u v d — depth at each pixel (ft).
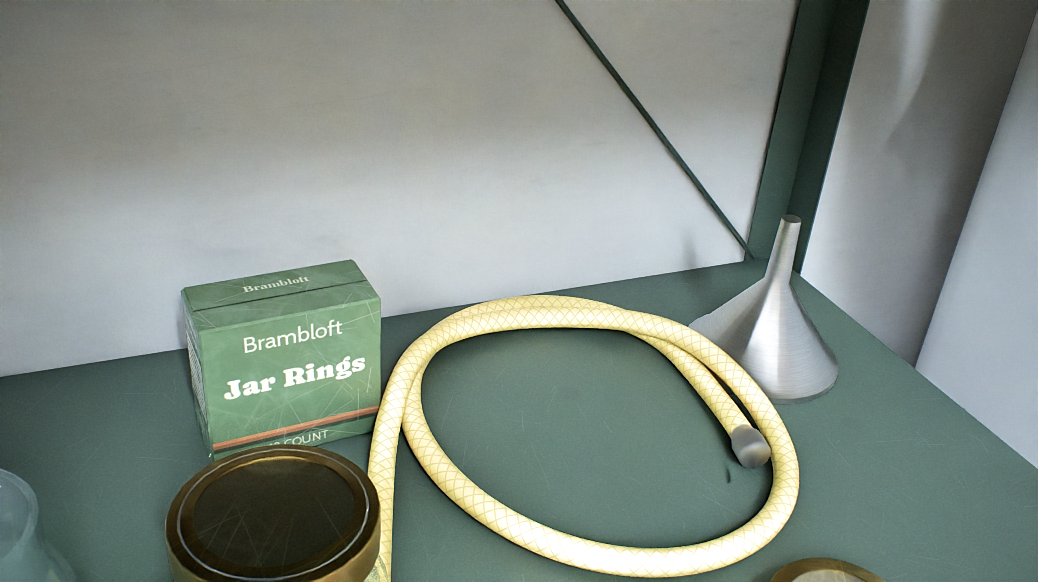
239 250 2.034
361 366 1.795
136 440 1.817
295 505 1.116
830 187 2.603
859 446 1.962
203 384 1.667
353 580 1.075
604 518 1.737
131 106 1.805
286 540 1.069
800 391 2.072
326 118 1.963
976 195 2.265
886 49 2.438
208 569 1.029
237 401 1.710
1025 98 2.092
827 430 1.998
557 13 2.043
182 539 1.060
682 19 2.167
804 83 2.367
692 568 1.614
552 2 2.026
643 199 2.379
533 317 2.193
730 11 2.205
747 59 2.289
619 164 2.299
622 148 2.279
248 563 1.040
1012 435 2.250
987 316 2.267
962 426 2.043
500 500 1.756
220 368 1.662
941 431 2.024
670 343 2.146
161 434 1.836
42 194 1.823
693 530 1.728
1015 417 2.235
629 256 2.453
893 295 2.931
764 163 2.453
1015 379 2.220
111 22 1.720
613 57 2.148
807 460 1.913
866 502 1.824
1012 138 2.136
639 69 2.189
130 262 1.955
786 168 2.483
